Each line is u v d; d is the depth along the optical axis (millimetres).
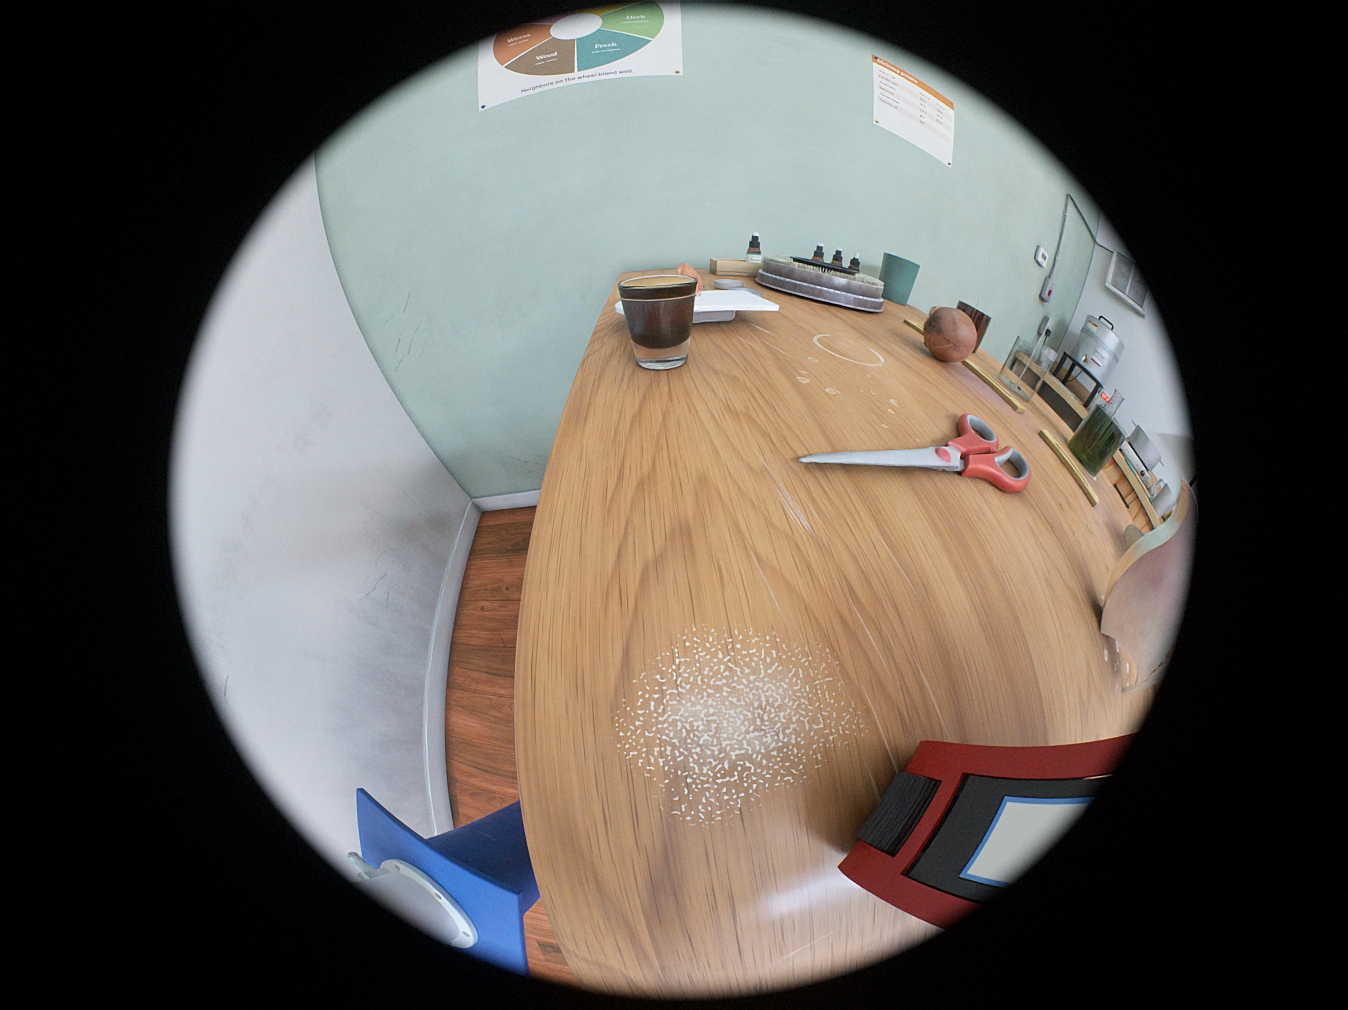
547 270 523
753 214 461
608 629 83
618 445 136
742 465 126
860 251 517
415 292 440
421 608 726
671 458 129
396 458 690
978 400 191
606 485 120
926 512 107
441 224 326
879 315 359
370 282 345
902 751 51
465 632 856
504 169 273
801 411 153
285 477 257
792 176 365
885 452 122
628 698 70
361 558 506
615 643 80
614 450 134
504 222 389
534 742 59
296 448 288
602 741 61
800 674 72
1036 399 248
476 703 693
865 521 106
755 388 169
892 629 77
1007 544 92
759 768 55
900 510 109
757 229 494
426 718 549
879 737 56
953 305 600
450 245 383
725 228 493
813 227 478
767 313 286
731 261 464
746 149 313
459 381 706
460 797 442
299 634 229
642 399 161
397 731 411
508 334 636
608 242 497
